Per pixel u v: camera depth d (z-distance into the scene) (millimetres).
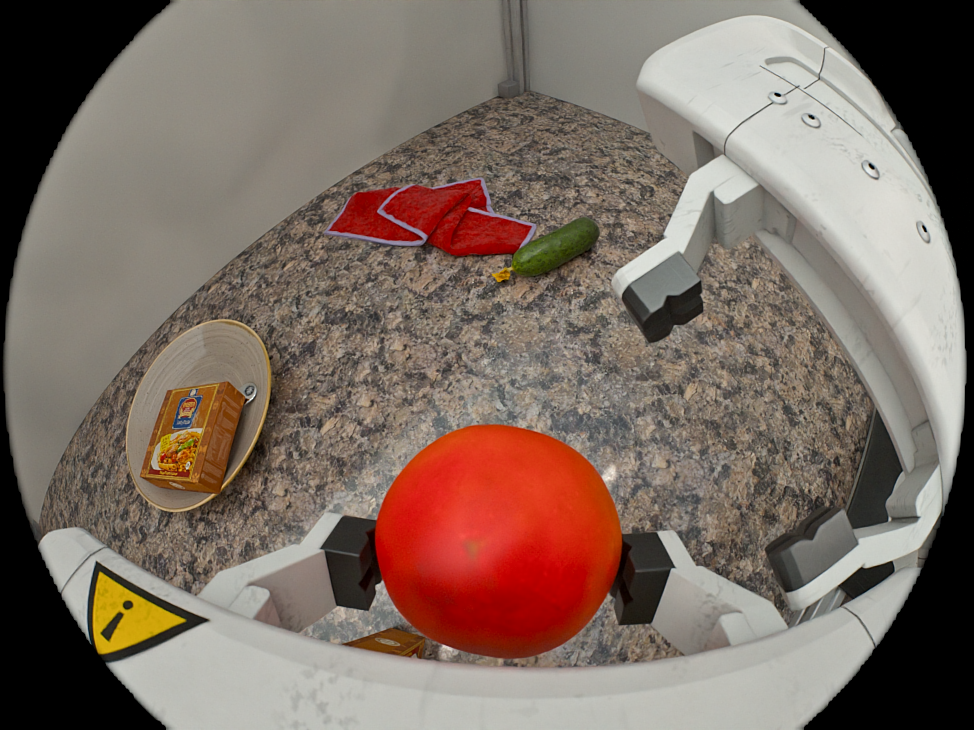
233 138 488
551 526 66
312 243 617
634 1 490
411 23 559
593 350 472
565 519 67
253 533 390
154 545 379
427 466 78
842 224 57
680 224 85
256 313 553
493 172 667
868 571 248
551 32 674
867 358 69
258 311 554
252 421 434
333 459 431
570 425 429
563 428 428
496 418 440
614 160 668
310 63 494
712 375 441
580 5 571
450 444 82
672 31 497
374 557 89
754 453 388
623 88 680
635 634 314
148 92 312
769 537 339
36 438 370
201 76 370
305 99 537
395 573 69
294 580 70
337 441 441
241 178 546
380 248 591
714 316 482
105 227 386
